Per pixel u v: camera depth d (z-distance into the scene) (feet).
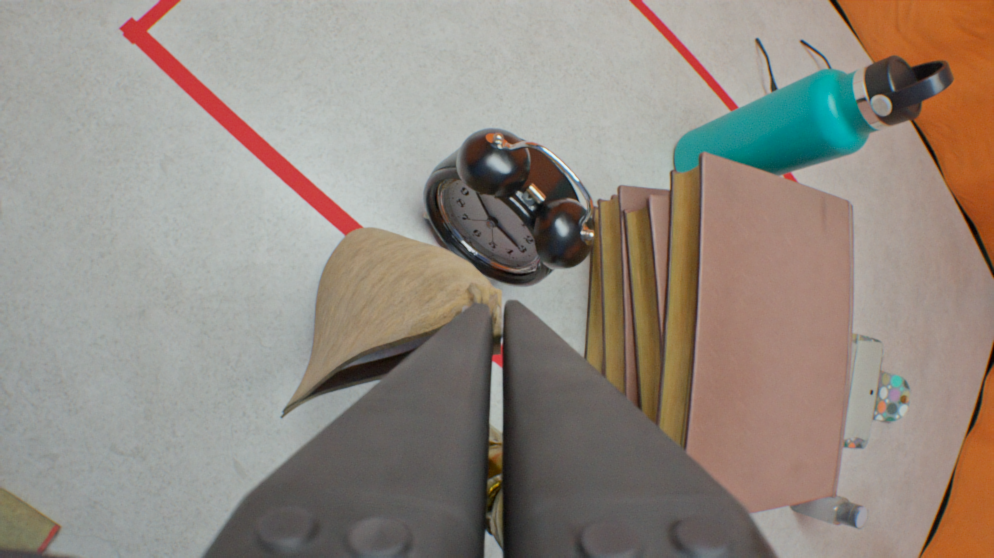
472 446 0.170
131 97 1.182
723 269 1.122
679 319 1.174
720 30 1.890
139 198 1.182
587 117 1.640
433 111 1.469
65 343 1.087
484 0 1.550
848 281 1.284
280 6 1.335
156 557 1.116
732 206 1.146
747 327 1.136
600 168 1.641
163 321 1.187
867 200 2.145
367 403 0.188
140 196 1.183
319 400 1.308
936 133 2.365
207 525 1.176
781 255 1.192
